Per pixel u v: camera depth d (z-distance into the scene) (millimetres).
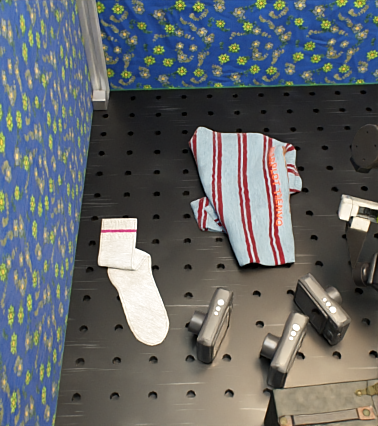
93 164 1050
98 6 1027
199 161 1021
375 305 860
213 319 783
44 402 710
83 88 1039
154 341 827
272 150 1010
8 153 592
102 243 937
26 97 664
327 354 813
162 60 1122
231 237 915
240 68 1141
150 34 1075
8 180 590
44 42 757
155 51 1105
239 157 1029
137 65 1130
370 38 1092
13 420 586
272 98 1156
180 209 981
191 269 905
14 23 625
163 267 908
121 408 770
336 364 803
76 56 979
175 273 901
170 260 916
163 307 861
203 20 1054
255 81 1168
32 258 673
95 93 1133
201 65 1134
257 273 898
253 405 769
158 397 778
